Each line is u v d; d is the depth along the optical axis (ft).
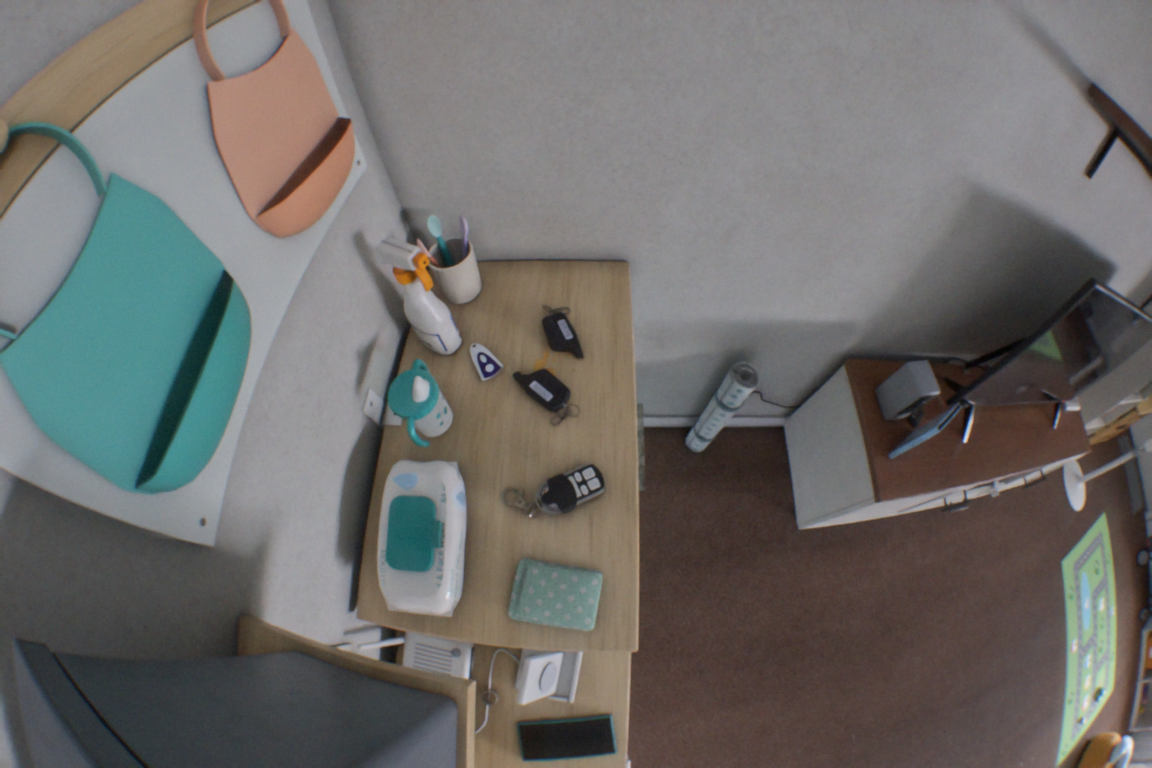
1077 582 2.742
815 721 2.930
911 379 2.453
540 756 1.443
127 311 0.490
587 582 1.498
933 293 2.348
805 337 3.038
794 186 1.797
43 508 0.251
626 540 1.635
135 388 0.528
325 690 0.582
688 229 2.155
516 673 1.706
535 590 1.484
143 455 0.545
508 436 1.873
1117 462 2.567
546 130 1.642
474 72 1.364
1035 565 3.233
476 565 1.585
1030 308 2.225
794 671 3.292
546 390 1.934
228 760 0.206
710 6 1.061
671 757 2.915
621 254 2.368
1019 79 0.772
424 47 1.231
